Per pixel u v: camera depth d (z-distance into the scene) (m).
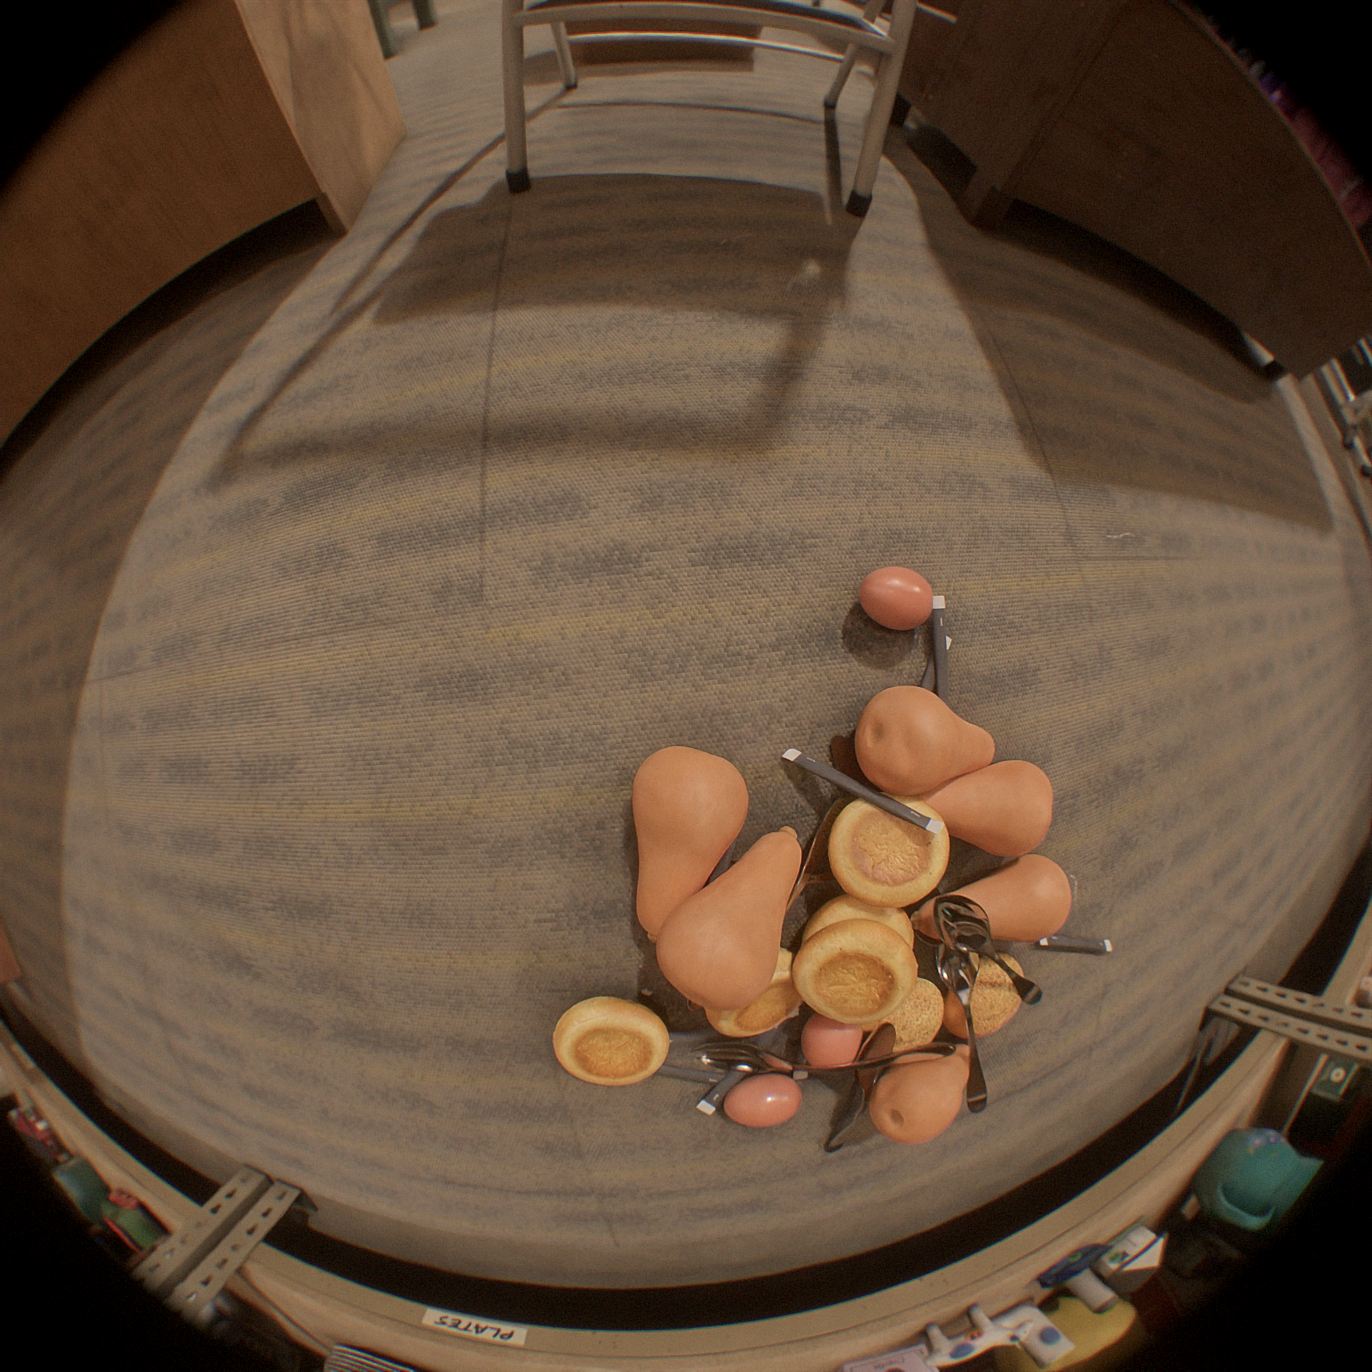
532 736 0.313
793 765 0.321
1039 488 0.369
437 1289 0.196
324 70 0.173
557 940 0.294
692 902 0.243
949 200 0.445
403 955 0.283
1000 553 0.355
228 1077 0.235
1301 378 0.421
